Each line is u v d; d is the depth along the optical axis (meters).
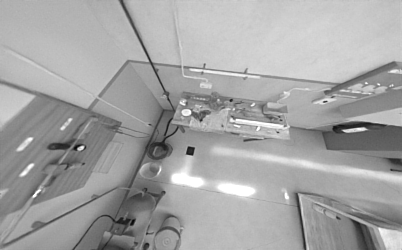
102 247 0.779
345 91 0.826
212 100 1.153
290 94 1.034
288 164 1.704
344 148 1.607
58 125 0.556
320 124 1.631
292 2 0.443
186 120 1.109
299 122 1.679
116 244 0.805
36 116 0.474
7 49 0.370
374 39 0.522
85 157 0.742
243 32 0.578
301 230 1.359
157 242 1.134
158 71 0.997
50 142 0.542
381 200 1.507
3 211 0.449
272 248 1.285
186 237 1.319
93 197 0.892
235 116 1.136
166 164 1.685
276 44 0.611
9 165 0.435
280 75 0.826
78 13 0.537
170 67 0.922
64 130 0.587
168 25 0.600
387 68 0.618
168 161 1.705
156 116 1.803
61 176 0.627
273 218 1.408
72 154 0.656
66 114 0.578
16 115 0.425
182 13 0.536
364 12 0.440
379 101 0.853
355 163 1.721
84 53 0.603
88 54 0.623
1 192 0.432
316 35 0.541
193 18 0.550
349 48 0.576
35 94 0.426
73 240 0.830
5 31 0.367
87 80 0.651
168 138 1.872
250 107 1.188
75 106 0.571
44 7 0.433
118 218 0.919
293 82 0.876
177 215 1.411
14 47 0.391
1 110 0.396
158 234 1.146
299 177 1.624
